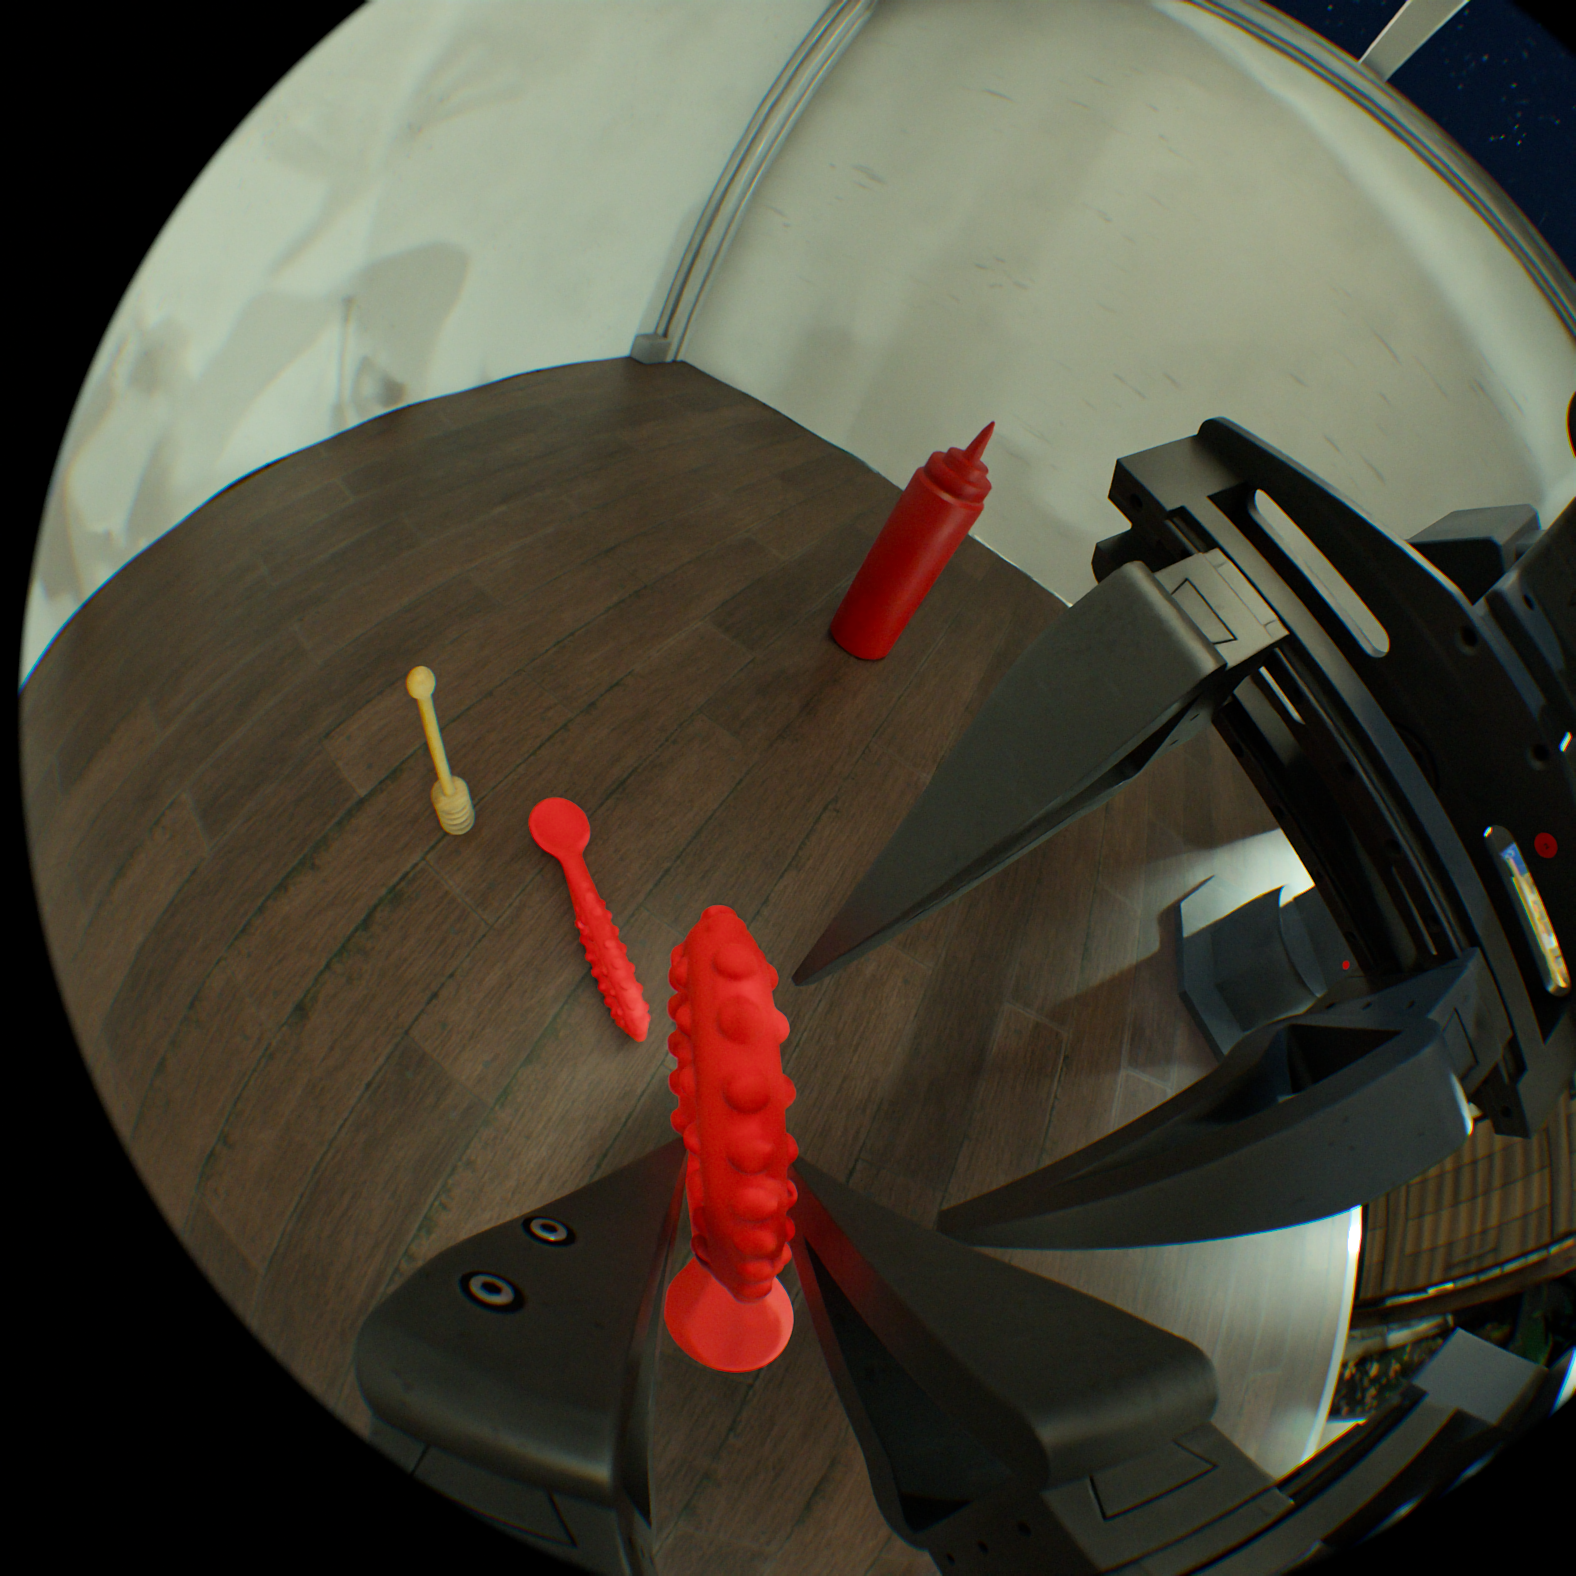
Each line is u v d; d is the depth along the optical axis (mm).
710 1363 66
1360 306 418
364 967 150
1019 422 644
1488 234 268
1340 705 77
